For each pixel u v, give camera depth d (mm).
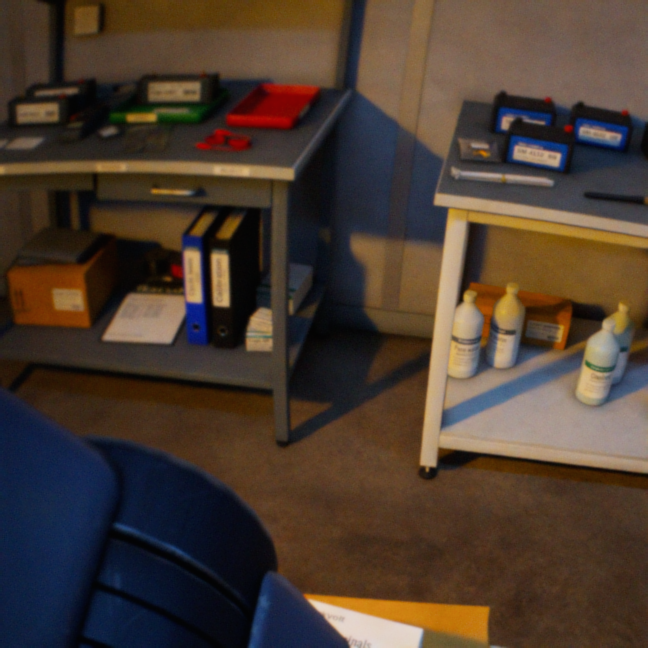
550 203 1627
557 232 1674
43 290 1902
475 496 2091
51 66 1823
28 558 93
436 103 2092
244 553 127
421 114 2110
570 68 2038
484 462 2192
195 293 1925
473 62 2019
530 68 2036
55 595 95
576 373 2291
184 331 2057
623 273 2451
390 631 628
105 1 1765
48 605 93
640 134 2087
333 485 2025
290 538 1870
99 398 2090
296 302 2201
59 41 1817
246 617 128
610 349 2085
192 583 114
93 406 2061
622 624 1867
